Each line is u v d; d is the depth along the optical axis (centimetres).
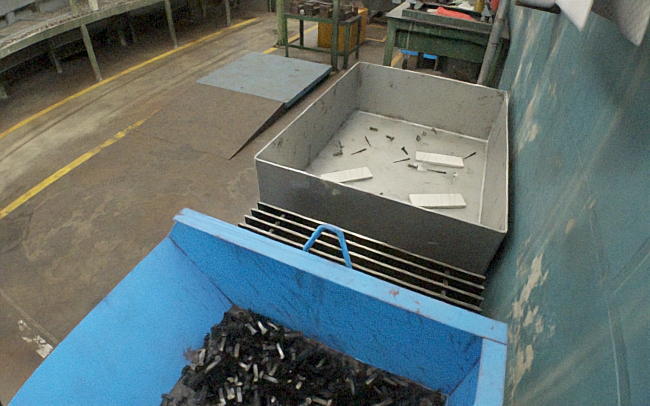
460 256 65.7
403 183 99.8
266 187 76.5
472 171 106.1
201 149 216.1
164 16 471.7
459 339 33.3
